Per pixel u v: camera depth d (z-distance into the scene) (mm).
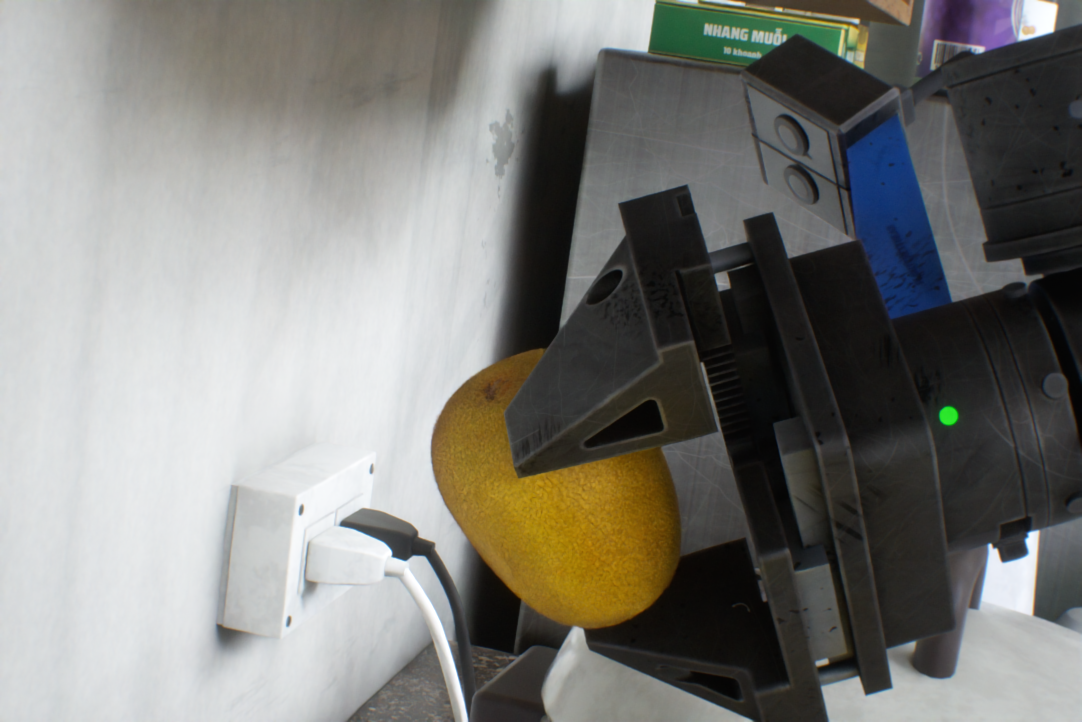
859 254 451
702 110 1335
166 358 848
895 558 448
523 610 1413
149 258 812
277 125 929
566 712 730
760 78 539
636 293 431
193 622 932
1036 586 1326
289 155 951
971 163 459
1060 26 2957
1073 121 433
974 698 696
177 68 805
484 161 1308
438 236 1232
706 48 1354
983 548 764
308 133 972
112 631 839
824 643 468
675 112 1340
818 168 538
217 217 877
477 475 458
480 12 1235
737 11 1345
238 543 954
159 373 843
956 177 1302
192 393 884
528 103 1397
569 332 443
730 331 459
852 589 448
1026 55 435
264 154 919
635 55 1342
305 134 968
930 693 694
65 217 730
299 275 996
